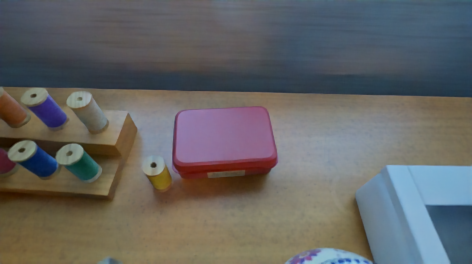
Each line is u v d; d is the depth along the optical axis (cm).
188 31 49.2
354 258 18.5
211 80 60.5
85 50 52.8
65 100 38.5
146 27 48.4
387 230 23.8
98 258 26.3
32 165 26.6
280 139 36.0
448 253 20.0
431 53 54.1
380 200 24.9
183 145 29.4
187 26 48.2
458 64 56.7
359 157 34.8
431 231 20.9
